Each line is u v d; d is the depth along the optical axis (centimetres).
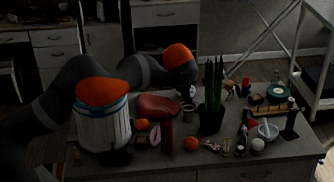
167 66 158.3
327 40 421.8
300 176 193.5
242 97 219.1
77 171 177.8
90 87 134.4
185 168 179.5
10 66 348.4
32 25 333.5
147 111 204.0
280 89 216.7
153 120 205.2
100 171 177.5
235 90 224.7
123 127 184.2
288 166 188.2
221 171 185.6
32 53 396.4
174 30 395.4
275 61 421.6
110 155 184.8
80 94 136.6
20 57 397.7
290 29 409.3
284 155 182.3
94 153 186.8
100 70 138.8
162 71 150.9
